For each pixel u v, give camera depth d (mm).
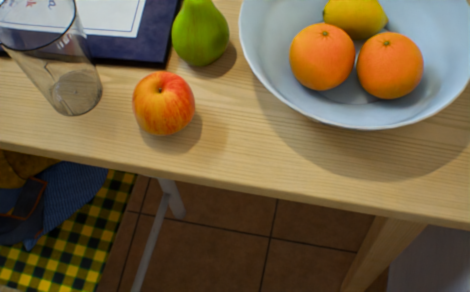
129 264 1344
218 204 1404
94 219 920
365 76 613
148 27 689
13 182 923
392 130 639
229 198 1410
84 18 699
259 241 1359
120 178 951
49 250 899
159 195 1420
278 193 621
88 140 647
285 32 683
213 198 1412
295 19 692
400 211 599
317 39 603
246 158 630
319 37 605
